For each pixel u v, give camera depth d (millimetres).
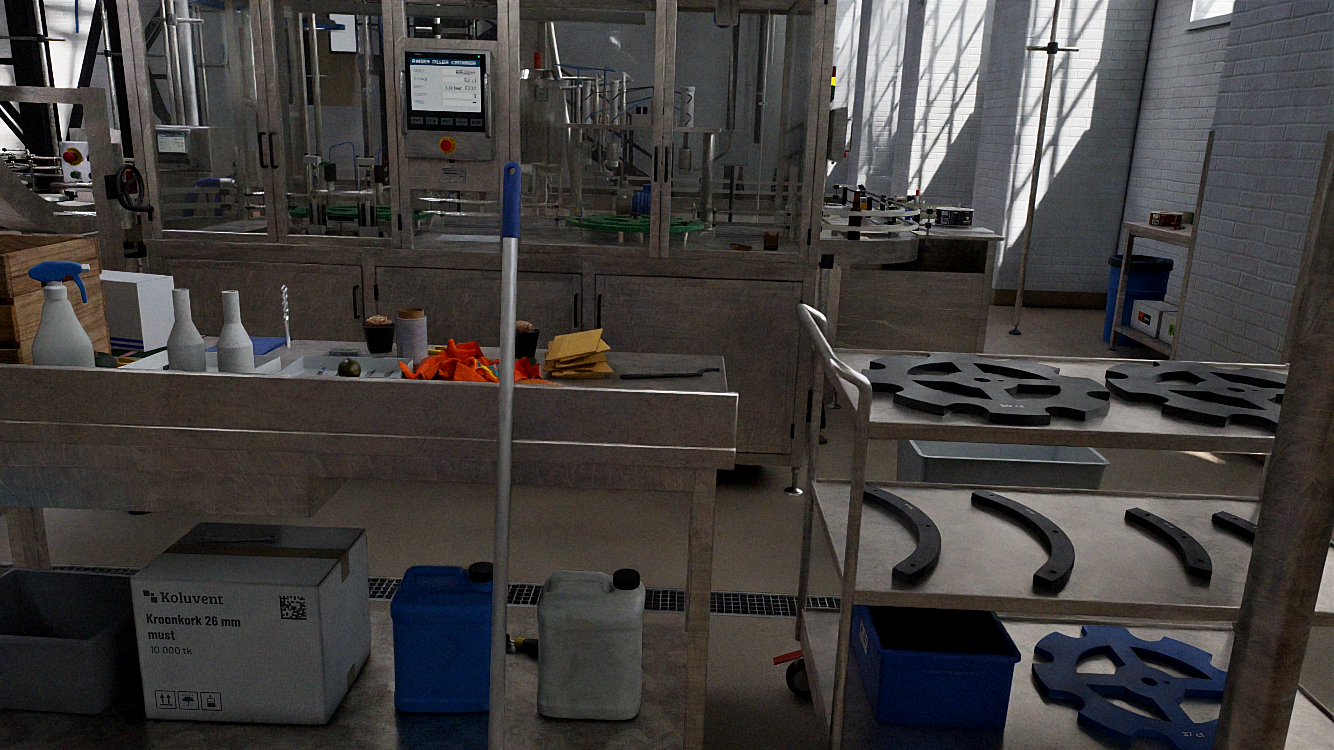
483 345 3761
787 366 3747
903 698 2011
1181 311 5191
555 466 1720
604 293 3693
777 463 3850
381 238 3646
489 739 1651
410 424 1665
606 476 1722
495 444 1670
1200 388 2015
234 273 3716
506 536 1634
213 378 1654
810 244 3593
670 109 3494
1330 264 681
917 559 1945
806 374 3753
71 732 1988
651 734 2036
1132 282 6762
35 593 2301
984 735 2007
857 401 1905
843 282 4940
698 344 3735
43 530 2463
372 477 1735
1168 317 6133
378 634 2393
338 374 1841
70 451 1739
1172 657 2301
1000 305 8372
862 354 2310
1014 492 2385
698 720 1832
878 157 15395
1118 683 2181
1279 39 4435
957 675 1984
